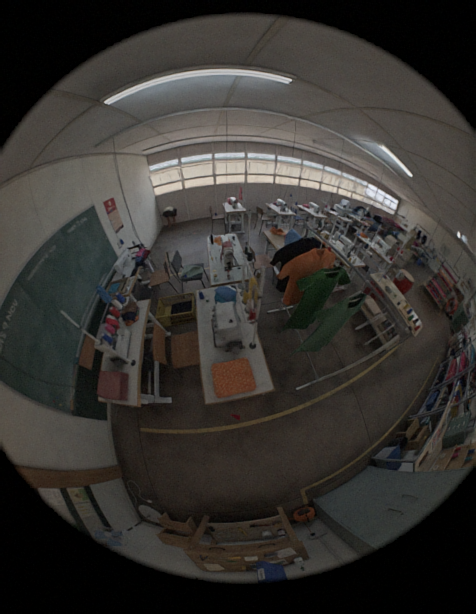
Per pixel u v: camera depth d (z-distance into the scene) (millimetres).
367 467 558
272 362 1810
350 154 2183
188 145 2980
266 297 2545
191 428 1231
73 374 784
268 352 1904
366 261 3526
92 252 1452
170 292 2619
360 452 802
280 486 708
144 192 3185
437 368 1111
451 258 2475
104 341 837
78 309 1138
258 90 446
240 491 681
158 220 4520
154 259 3400
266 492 658
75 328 1032
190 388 1563
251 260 1520
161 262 3289
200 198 4666
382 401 1217
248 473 872
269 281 2811
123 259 1792
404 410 959
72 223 919
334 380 1582
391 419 965
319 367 1726
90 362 1038
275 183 4740
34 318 392
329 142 1864
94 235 1456
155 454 906
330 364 1738
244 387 907
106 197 1580
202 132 1947
